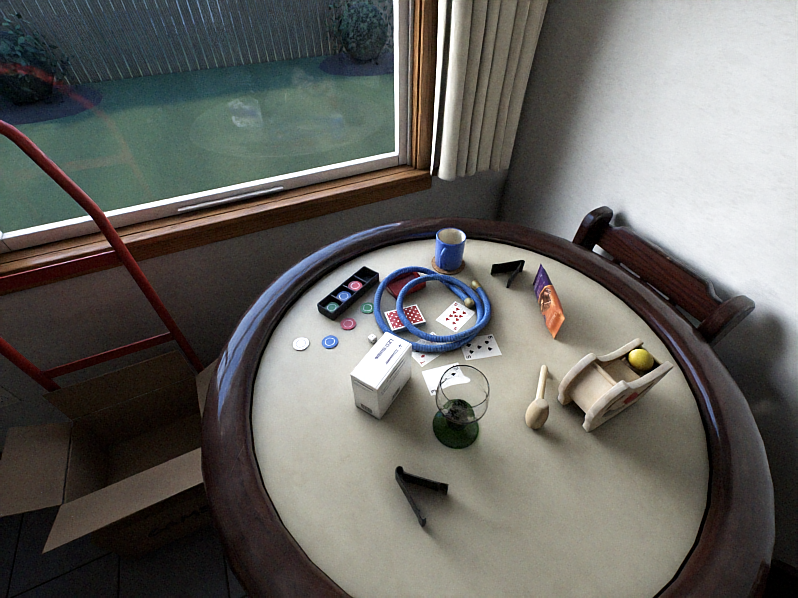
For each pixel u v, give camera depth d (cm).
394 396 80.0
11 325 111.7
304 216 129.4
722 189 91.4
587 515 65.4
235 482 65.6
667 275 102.5
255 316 92.7
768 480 66.6
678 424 77.1
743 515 62.3
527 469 70.8
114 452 122.7
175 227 111.9
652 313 95.0
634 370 79.3
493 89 117.0
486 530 63.8
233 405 76.1
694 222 99.4
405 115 128.0
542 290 97.4
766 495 64.6
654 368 77.0
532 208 153.3
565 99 123.3
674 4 88.5
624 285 101.6
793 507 99.1
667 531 63.7
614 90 107.8
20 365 95.3
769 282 88.6
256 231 125.2
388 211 145.6
